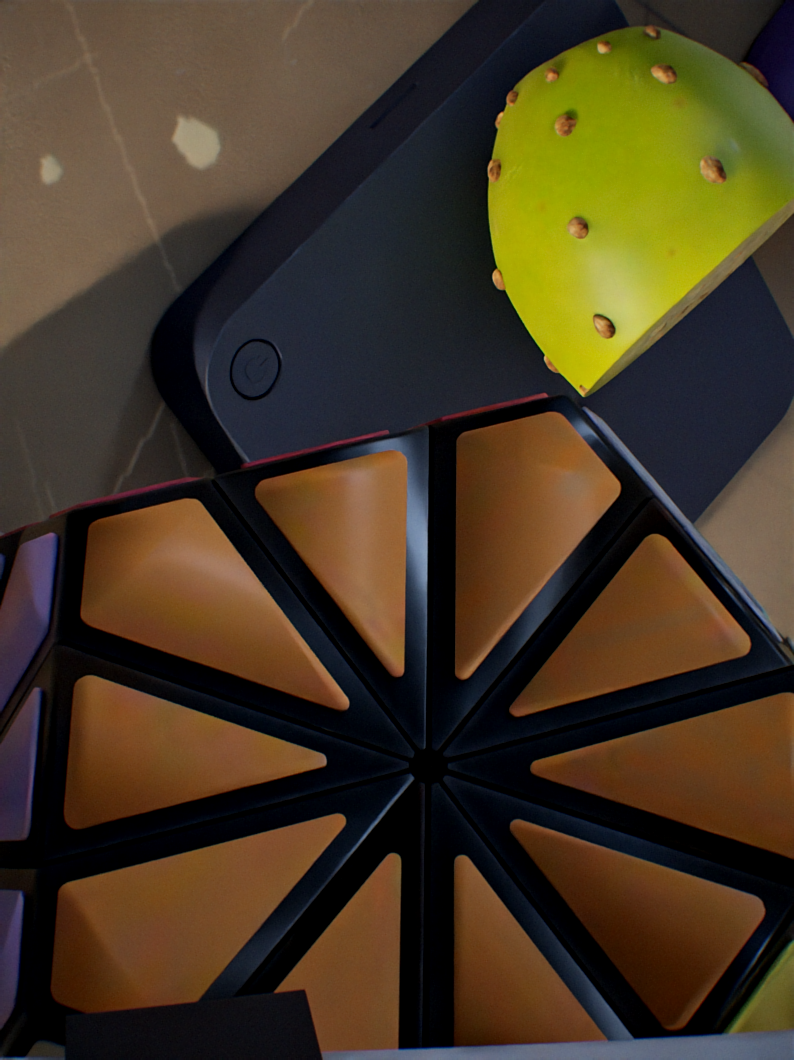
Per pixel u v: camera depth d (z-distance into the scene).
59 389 0.390
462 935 0.127
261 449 0.396
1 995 0.127
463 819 0.130
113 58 0.381
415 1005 0.125
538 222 0.381
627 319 0.377
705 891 0.129
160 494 0.140
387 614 0.136
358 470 0.141
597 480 0.141
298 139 0.408
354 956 0.126
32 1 0.369
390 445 0.142
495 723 0.133
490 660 0.135
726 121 0.375
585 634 0.136
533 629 0.137
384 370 0.408
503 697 0.134
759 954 0.127
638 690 0.135
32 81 0.373
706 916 0.128
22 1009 0.124
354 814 0.130
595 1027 0.124
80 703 0.132
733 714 0.134
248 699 0.133
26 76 0.372
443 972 0.126
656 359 0.448
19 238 0.379
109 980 0.124
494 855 0.130
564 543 0.139
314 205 0.398
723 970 0.126
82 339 0.391
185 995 0.124
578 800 0.131
